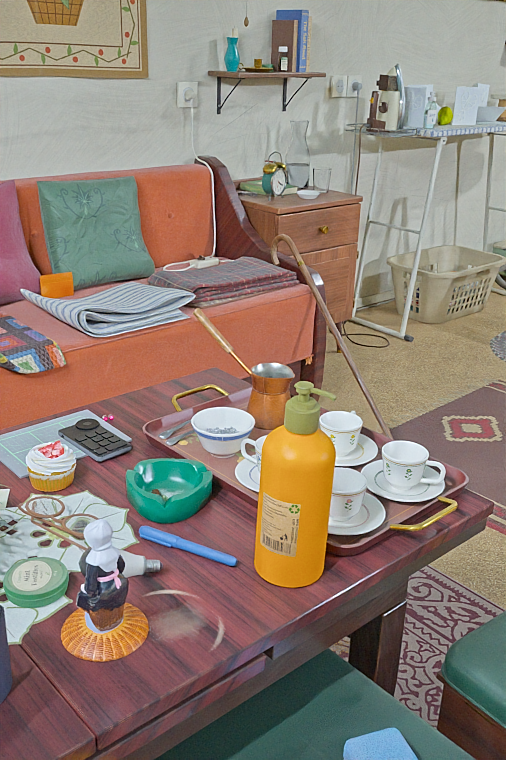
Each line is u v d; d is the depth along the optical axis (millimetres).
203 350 2293
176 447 1166
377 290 3864
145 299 2206
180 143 2846
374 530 980
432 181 3194
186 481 1065
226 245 2852
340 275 3031
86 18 2457
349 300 3118
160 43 2668
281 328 2483
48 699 722
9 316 2143
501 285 4087
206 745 894
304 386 815
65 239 2366
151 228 2688
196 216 2798
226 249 2858
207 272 2490
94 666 761
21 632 801
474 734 1051
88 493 1048
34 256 2435
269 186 2808
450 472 1099
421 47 3526
